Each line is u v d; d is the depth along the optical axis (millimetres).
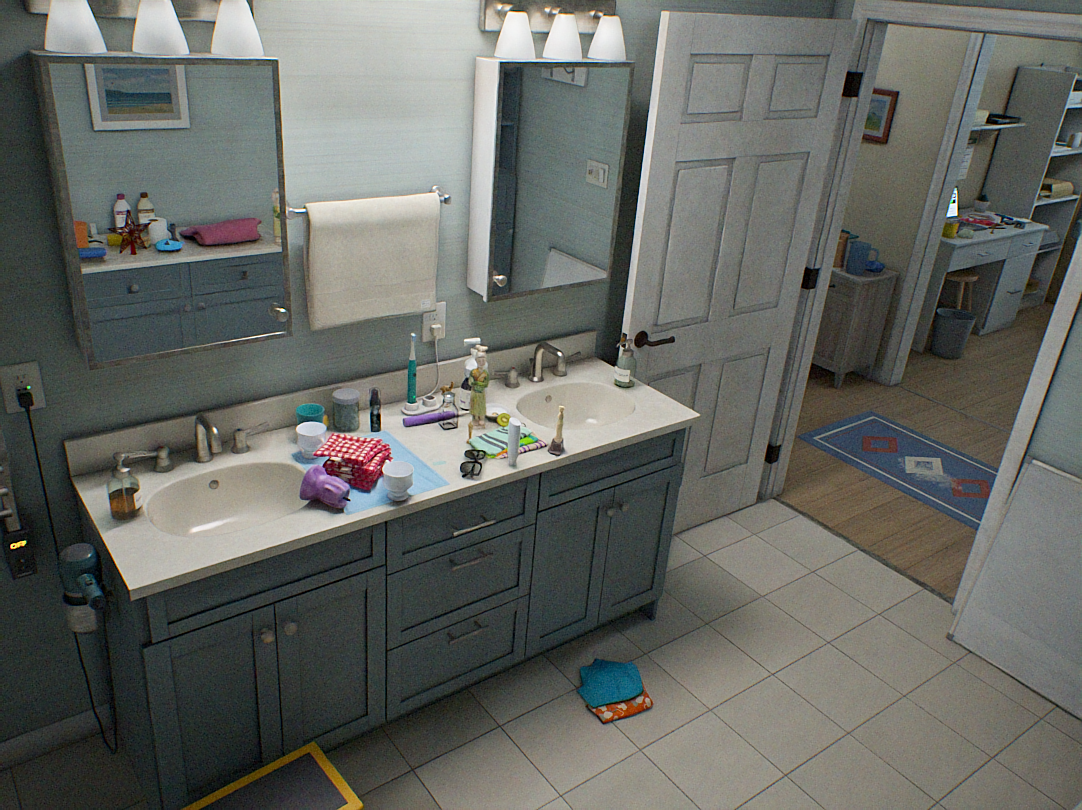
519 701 2903
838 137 3453
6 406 2179
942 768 2787
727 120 3053
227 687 2244
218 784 2341
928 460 4614
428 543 2463
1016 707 3053
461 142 2643
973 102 4795
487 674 2827
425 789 2572
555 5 2621
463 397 2804
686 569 3616
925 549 3878
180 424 2442
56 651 2511
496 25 2532
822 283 3730
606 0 2720
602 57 2680
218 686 2226
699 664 3121
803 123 3269
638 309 3151
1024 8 2854
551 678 3007
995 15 2911
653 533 3081
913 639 3331
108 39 2011
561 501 2715
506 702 2895
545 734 2787
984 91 6208
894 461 4576
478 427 2715
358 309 2551
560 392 3071
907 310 5259
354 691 2516
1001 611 3194
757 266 3442
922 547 3890
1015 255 6212
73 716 2618
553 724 2826
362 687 2528
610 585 3036
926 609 3499
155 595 2012
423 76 2491
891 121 5105
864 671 3154
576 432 2748
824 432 4818
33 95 1969
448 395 2660
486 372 2665
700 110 2956
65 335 2198
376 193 2544
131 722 2404
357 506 2292
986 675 3185
